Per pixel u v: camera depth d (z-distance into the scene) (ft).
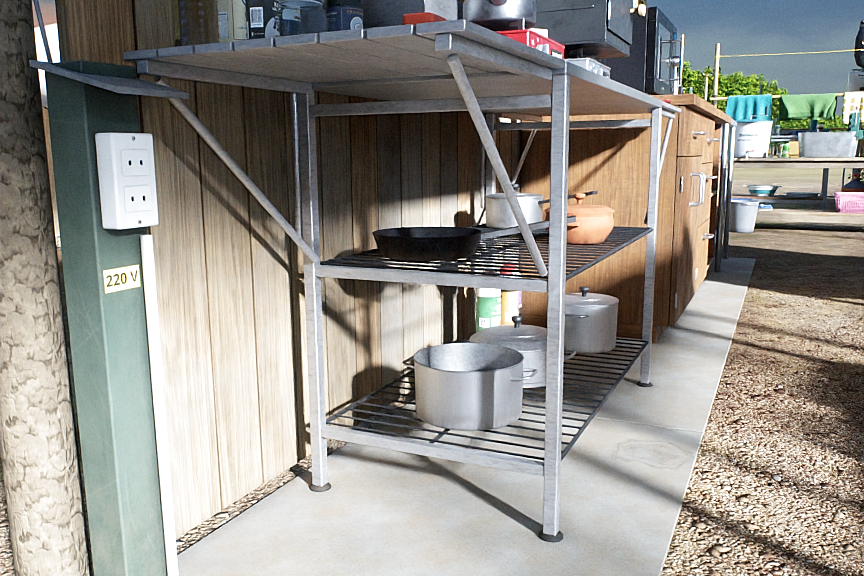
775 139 28.393
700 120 9.950
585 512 4.759
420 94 5.185
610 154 8.842
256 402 4.885
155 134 3.944
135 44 3.799
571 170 9.072
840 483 5.164
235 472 4.738
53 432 3.611
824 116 22.886
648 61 8.567
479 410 4.870
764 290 12.485
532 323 9.631
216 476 4.574
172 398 4.191
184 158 4.147
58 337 3.610
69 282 3.413
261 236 4.806
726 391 7.203
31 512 3.611
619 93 5.235
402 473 5.376
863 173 34.094
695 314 10.591
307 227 4.800
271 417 5.036
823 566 4.126
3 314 3.442
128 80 3.317
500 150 8.683
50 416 3.593
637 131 8.666
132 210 3.324
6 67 3.286
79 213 3.310
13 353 3.473
